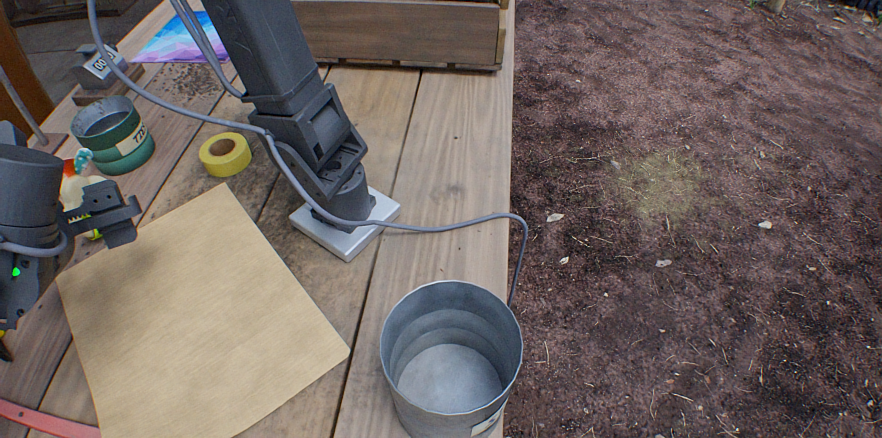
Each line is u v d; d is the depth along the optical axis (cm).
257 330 43.7
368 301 46.3
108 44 66.7
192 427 37.0
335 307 45.8
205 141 60.6
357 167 47.1
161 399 38.8
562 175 172.6
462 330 40.8
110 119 57.8
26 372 39.6
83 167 45.5
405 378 41.2
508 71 72.6
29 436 35.8
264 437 37.8
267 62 34.5
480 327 39.0
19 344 41.3
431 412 28.6
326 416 39.2
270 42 33.9
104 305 44.5
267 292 46.3
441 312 38.2
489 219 53.1
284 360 41.9
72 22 248.4
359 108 65.6
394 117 64.6
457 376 41.5
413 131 62.8
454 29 65.0
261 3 32.3
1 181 23.4
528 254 149.0
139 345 42.1
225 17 32.2
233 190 55.0
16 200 24.3
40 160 25.9
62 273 46.5
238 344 42.7
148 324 43.5
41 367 40.1
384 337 32.2
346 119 43.6
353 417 39.2
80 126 54.0
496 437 38.6
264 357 42.0
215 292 46.1
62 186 43.6
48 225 27.5
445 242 51.2
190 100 66.3
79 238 49.9
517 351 32.7
